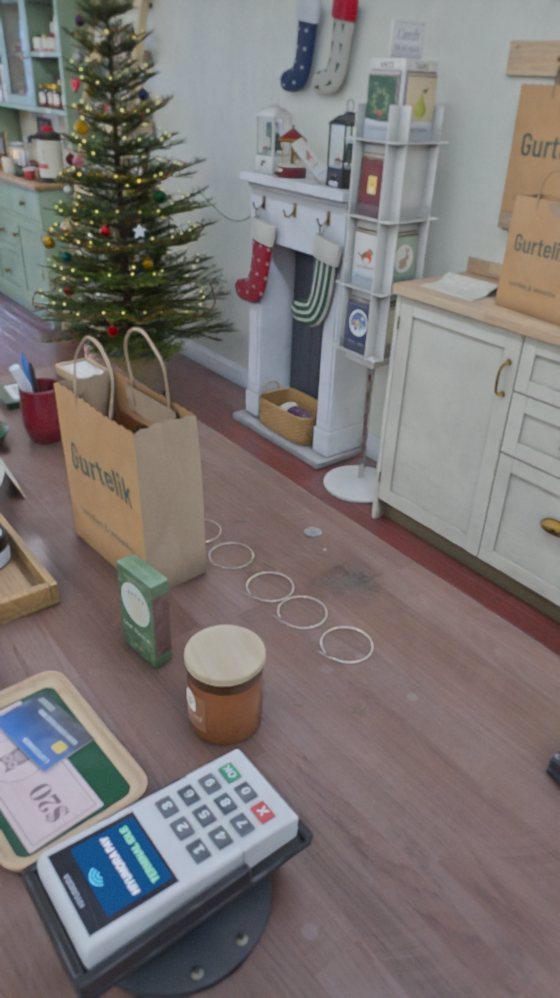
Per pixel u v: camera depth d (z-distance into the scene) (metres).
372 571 0.932
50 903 0.504
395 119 2.223
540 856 0.596
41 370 1.495
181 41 3.477
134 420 0.931
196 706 0.667
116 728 0.693
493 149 2.339
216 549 0.960
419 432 2.474
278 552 0.960
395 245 2.391
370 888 0.567
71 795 0.619
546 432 2.073
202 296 3.645
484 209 2.429
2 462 1.066
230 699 0.650
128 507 0.830
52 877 0.485
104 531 0.907
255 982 0.505
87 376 1.430
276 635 0.818
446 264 2.617
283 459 3.187
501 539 2.321
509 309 2.126
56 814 0.603
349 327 2.645
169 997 0.492
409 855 0.592
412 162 2.340
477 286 2.279
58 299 3.459
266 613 0.851
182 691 0.738
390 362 2.476
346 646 0.807
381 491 2.707
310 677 0.763
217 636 0.685
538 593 2.322
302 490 1.107
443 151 2.491
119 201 3.227
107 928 0.457
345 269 2.554
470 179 2.438
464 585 2.441
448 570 2.512
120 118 2.972
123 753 0.649
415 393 2.436
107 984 0.460
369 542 0.990
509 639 0.828
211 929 0.529
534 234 1.995
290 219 2.895
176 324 3.633
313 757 0.673
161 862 0.499
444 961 0.522
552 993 0.506
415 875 0.577
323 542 0.985
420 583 0.914
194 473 0.838
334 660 0.787
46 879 0.487
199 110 3.521
